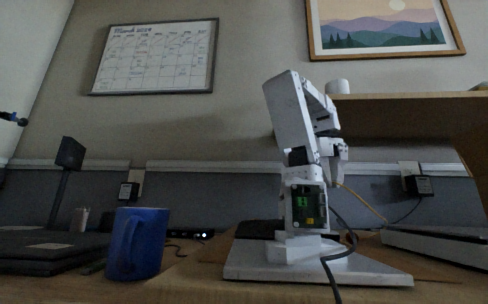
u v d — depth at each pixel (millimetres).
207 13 1069
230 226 729
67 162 636
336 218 704
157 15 1101
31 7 982
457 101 503
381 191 717
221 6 1075
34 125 952
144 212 280
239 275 162
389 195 710
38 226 787
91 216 790
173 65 973
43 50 1037
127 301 206
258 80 910
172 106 911
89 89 967
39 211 817
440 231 264
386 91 834
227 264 172
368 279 160
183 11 1091
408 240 313
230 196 762
